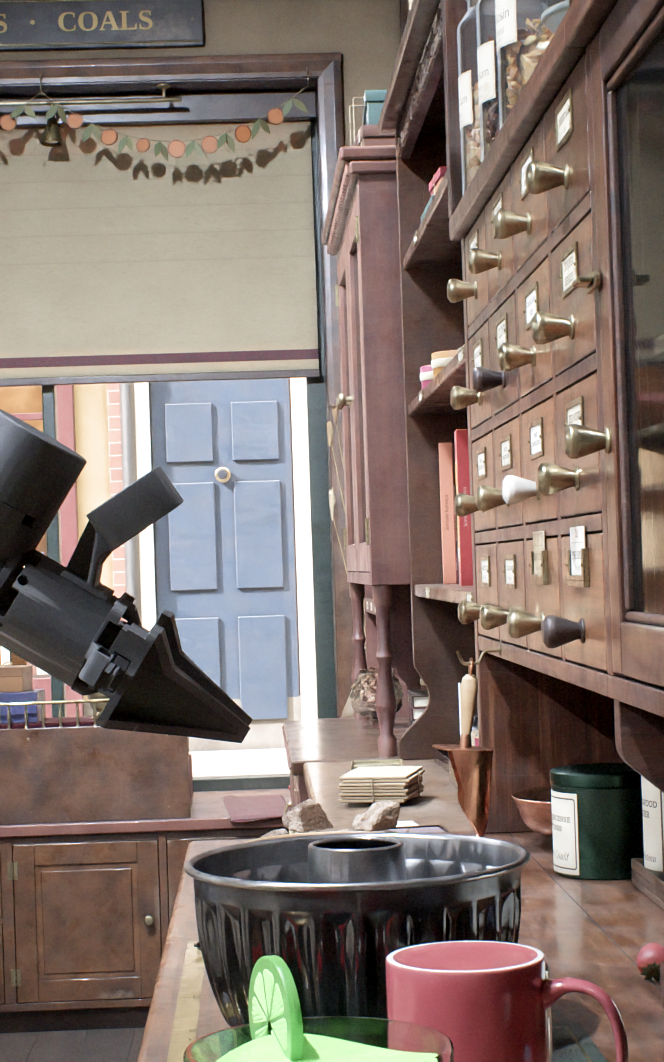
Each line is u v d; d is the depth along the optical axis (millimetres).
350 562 4171
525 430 1733
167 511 1091
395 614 4396
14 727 5170
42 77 5602
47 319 5755
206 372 5763
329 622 5801
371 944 1163
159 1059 1206
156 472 1096
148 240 5771
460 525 2956
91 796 5162
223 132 5797
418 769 2828
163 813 5168
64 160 5777
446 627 3392
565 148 1470
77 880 5152
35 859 5148
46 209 5770
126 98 5649
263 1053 823
